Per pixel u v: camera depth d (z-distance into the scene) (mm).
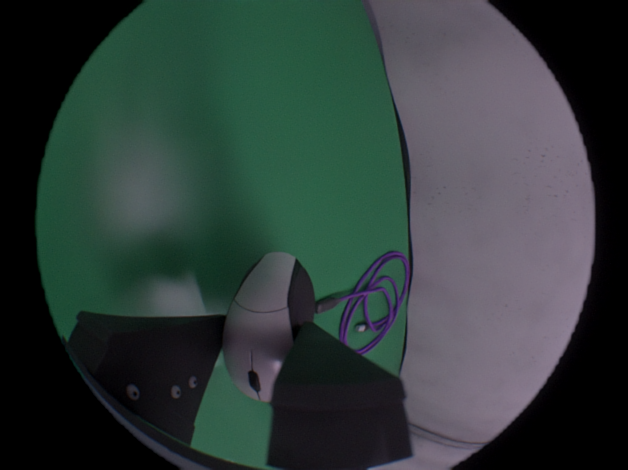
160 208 128
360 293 255
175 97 120
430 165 288
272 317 100
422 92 240
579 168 86
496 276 236
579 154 77
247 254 175
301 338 75
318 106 199
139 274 120
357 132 236
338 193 228
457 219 266
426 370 378
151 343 51
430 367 370
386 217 287
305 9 167
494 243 226
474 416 252
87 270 90
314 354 54
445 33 170
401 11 201
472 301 272
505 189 203
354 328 278
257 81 157
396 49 238
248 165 166
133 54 83
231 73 142
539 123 130
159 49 97
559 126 100
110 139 94
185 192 138
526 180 175
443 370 342
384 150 271
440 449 295
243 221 170
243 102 154
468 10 117
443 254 302
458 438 293
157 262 129
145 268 123
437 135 261
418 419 446
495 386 229
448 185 271
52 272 58
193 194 142
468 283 278
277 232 190
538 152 149
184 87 122
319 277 226
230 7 120
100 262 98
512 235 201
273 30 153
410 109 269
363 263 268
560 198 132
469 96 193
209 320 98
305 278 140
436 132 260
